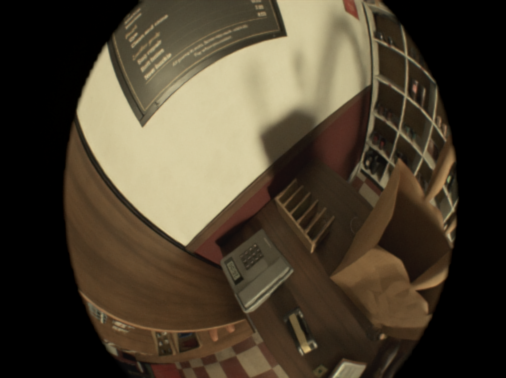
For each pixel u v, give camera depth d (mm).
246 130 357
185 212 366
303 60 312
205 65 193
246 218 557
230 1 114
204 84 227
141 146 198
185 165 300
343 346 203
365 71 521
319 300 326
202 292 353
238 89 279
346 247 374
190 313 241
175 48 134
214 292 417
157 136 218
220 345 415
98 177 104
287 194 498
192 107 240
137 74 106
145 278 172
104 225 103
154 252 248
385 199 175
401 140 745
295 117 431
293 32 236
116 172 166
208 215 429
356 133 872
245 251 448
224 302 429
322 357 212
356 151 1086
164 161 257
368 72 549
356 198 440
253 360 796
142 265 183
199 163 323
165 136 232
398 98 530
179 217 359
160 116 201
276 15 179
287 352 263
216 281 486
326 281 348
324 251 401
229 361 817
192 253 445
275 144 445
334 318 274
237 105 302
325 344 236
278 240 481
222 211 447
